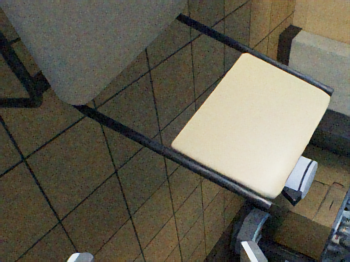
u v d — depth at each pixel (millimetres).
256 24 2212
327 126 4166
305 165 2652
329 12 2635
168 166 1902
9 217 1125
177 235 2359
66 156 1240
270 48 2575
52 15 529
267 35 2440
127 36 680
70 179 1299
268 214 3526
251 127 730
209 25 1739
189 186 2233
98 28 615
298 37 2660
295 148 727
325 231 3580
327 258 3991
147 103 1534
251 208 3536
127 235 1796
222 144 700
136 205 1765
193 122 710
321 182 3846
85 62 615
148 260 2112
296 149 726
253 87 776
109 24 633
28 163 1114
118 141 1458
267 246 3427
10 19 503
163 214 2061
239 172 680
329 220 3573
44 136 1128
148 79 1479
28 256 1258
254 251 181
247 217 3431
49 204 1256
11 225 1144
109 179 1499
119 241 1750
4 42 518
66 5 544
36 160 1135
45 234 1294
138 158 1629
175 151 686
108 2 615
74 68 600
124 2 645
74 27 571
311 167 2644
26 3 491
